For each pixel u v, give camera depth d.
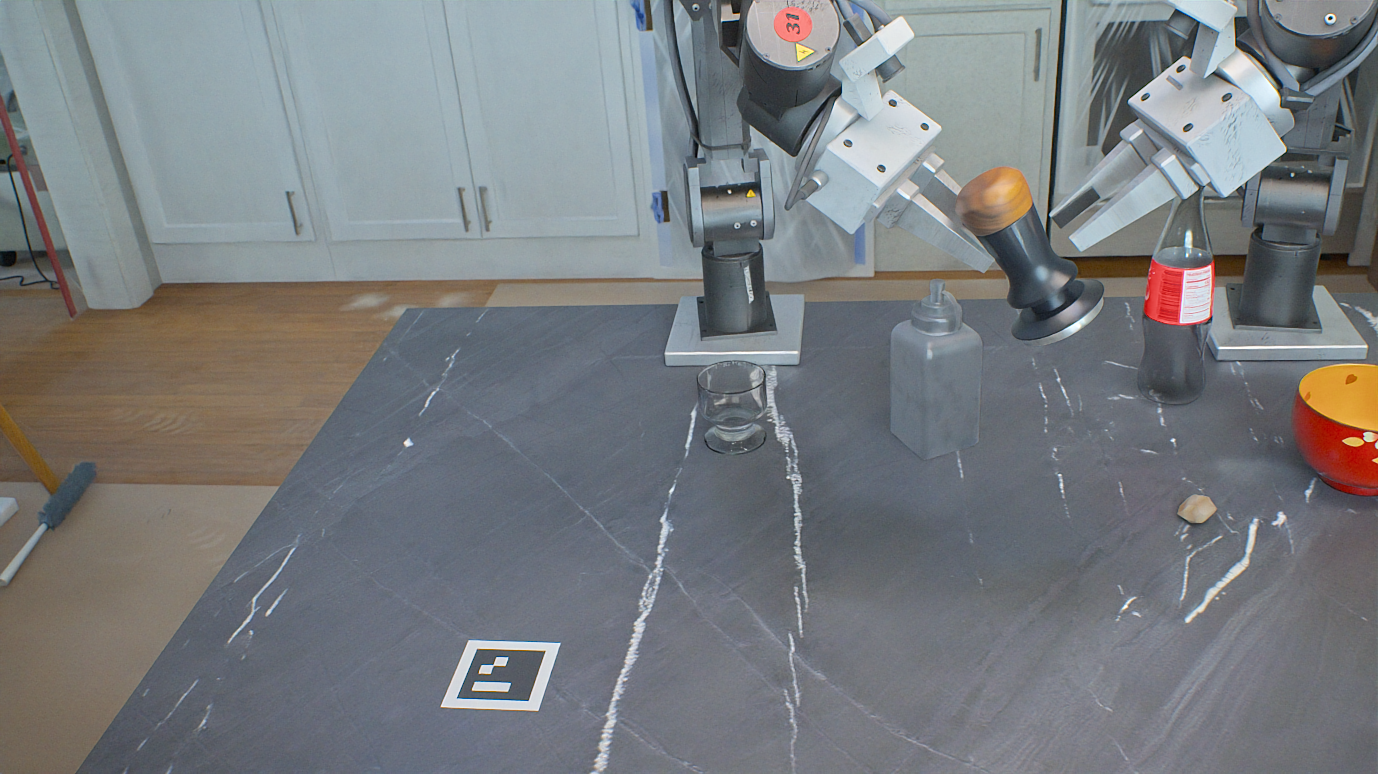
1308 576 0.936
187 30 3.329
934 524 1.026
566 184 3.403
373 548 1.054
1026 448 1.114
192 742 0.870
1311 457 1.009
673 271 3.505
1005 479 1.075
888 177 0.802
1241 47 0.777
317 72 3.346
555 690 0.888
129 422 3.020
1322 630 0.885
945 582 0.961
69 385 3.214
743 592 0.968
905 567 0.980
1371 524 0.985
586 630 0.943
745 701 0.865
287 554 1.056
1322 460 0.999
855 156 0.803
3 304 3.705
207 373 3.216
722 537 1.032
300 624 0.974
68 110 3.326
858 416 1.183
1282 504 1.016
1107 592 0.937
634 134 3.328
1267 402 1.152
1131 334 1.284
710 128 1.215
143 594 2.414
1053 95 3.157
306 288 3.644
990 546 0.996
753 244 1.272
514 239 3.528
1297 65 0.736
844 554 1.000
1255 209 1.205
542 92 3.284
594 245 3.509
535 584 0.996
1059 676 0.864
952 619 0.923
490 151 3.392
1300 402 1.010
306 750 0.855
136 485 2.762
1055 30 3.079
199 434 2.944
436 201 3.480
